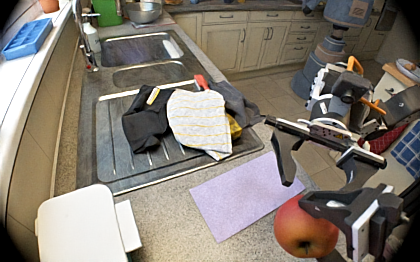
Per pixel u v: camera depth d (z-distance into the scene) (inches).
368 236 4.63
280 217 7.99
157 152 20.82
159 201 16.91
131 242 10.69
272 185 18.50
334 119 10.02
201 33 73.58
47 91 20.70
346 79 8.91
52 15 29.93
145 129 22.29
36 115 17.11
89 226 11.00
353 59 9.91
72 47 35.15
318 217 6.52
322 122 10.39
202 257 14.00
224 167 19.77
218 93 24.98
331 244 6.94
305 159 65.99
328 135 10.63
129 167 19.31
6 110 12.78
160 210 16.35
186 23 68.84
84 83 28.66
